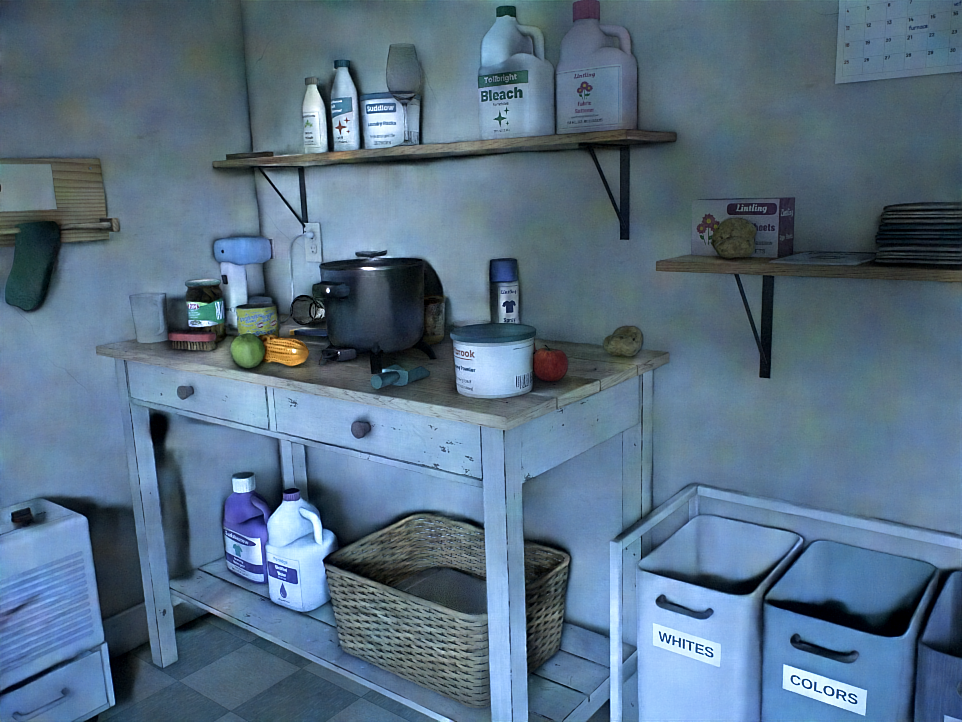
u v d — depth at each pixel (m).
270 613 2.114
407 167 2.185
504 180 2.004
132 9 2.213
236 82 2.487
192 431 2.485
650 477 1.849
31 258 1.988
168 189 2.347
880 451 1.587
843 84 1.510
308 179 2.426
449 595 1.900
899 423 1.557
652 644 1.539
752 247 1.486
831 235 1.570
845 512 1.648
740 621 1.424
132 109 2.240
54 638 1.917
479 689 1.682
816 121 1.549
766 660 1.408
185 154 2.378
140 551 2.232
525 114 1.749
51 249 2.018
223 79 2.451
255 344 1.750
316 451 2.633
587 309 1.927
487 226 2.060
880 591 1.573
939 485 1.534
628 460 1.829
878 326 1.548
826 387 1.627
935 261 1.292
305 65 2.348
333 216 2.390
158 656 2.278
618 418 1.718
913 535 1.531
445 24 2.026
